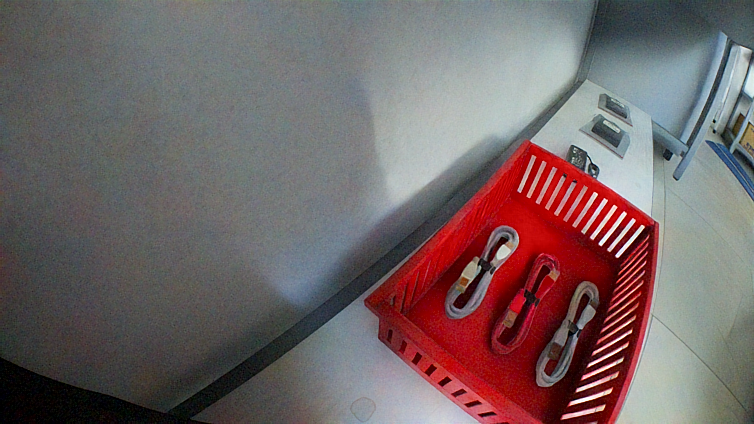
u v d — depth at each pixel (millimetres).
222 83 134
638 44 634
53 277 100
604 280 292
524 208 385
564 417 193
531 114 591
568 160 428
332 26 159
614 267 303
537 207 370
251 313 263
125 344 163
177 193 149
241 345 281
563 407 192
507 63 358
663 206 583
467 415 214
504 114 454
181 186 148
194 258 181
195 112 132
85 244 113
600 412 131
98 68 82
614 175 440
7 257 70
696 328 317
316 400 232
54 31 55
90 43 72
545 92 596
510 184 362
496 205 350
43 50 55
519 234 354
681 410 213
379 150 265
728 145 983
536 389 218
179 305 190
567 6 431
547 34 419
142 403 204
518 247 340
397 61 215
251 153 173
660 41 547
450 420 213
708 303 343
